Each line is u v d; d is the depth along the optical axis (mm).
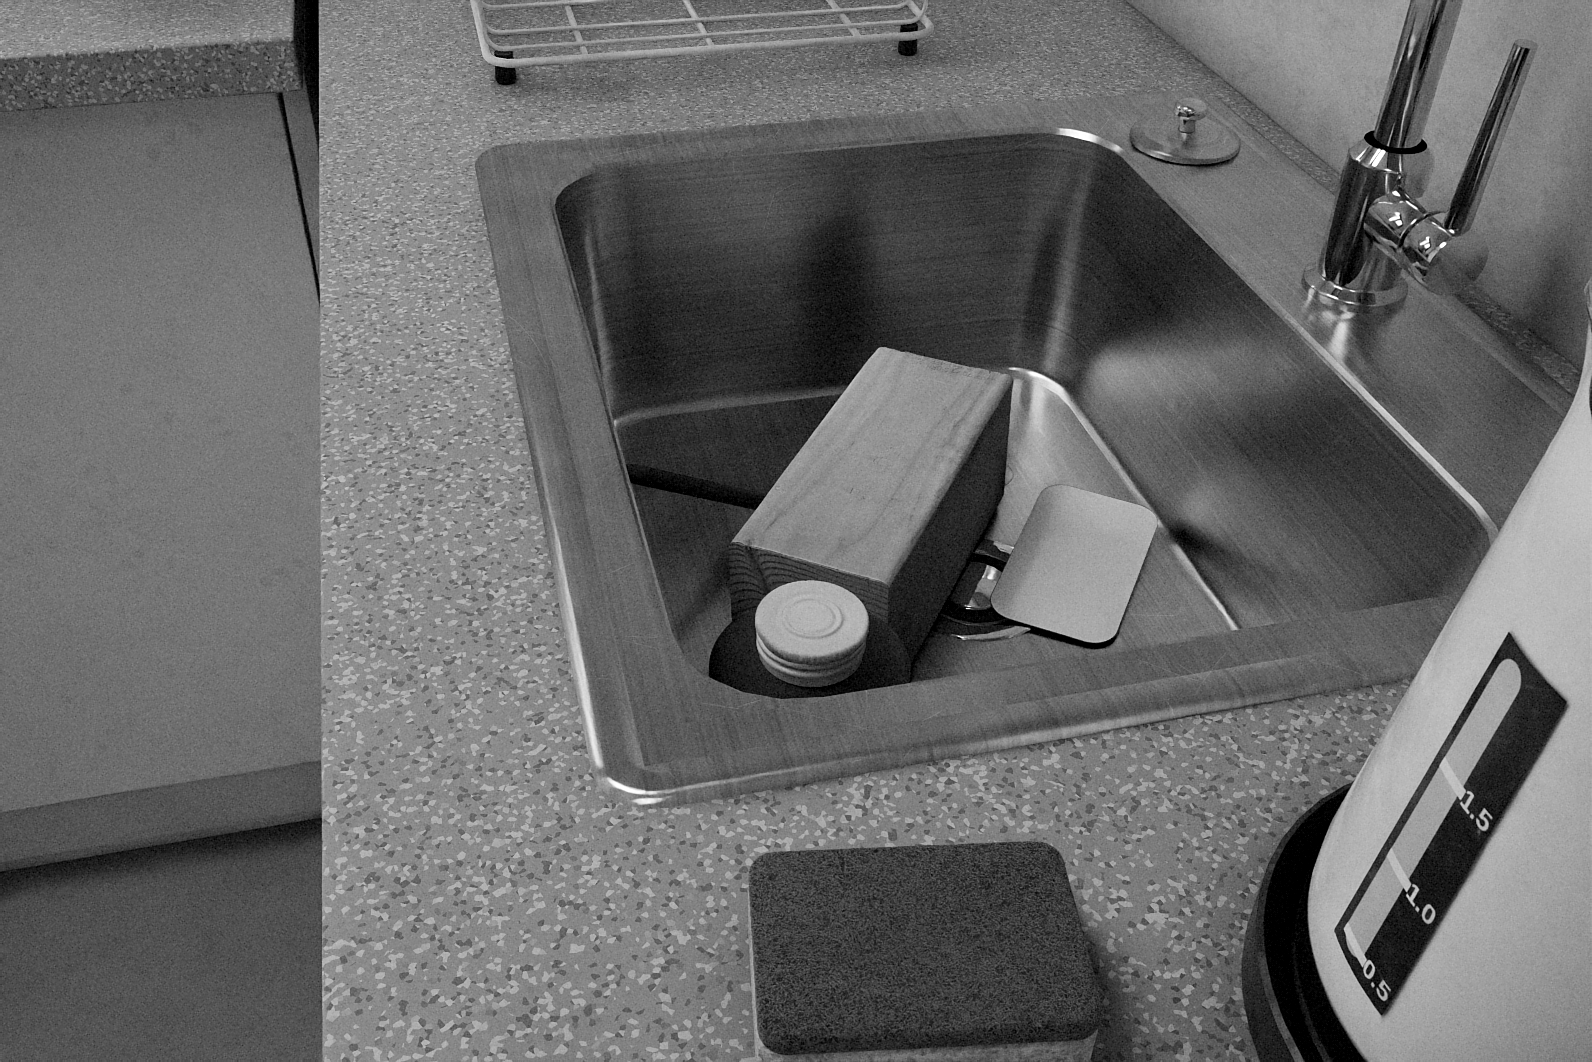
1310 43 917
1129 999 444
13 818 1554
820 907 429
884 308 988
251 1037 1443
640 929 460
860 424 824
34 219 1117
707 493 847
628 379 968
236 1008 1468
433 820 492
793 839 489
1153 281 891
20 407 1206
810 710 532
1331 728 534
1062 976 412
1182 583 860
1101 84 1007
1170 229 867
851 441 811
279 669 1436
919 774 513
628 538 607
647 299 942
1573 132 717
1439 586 663
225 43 1035
